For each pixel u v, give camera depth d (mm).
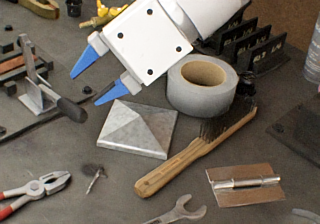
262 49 871
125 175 661
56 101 701
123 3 1064
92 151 691
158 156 689
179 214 608
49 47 896
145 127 707
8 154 670
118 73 849
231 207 632
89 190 627
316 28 842
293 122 769
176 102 774
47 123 730
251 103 757
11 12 993
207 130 695
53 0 1049
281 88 860
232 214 622
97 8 1035
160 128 718
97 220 596
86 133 720
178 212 610
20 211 594
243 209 631
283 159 713
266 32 928
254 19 942
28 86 742
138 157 690
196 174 674
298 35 1015
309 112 694
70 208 606
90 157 681
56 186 619
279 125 749
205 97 746
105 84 820
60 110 691
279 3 1018
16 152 674
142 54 452
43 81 733
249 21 932
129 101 789
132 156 691
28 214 592
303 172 695
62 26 962
